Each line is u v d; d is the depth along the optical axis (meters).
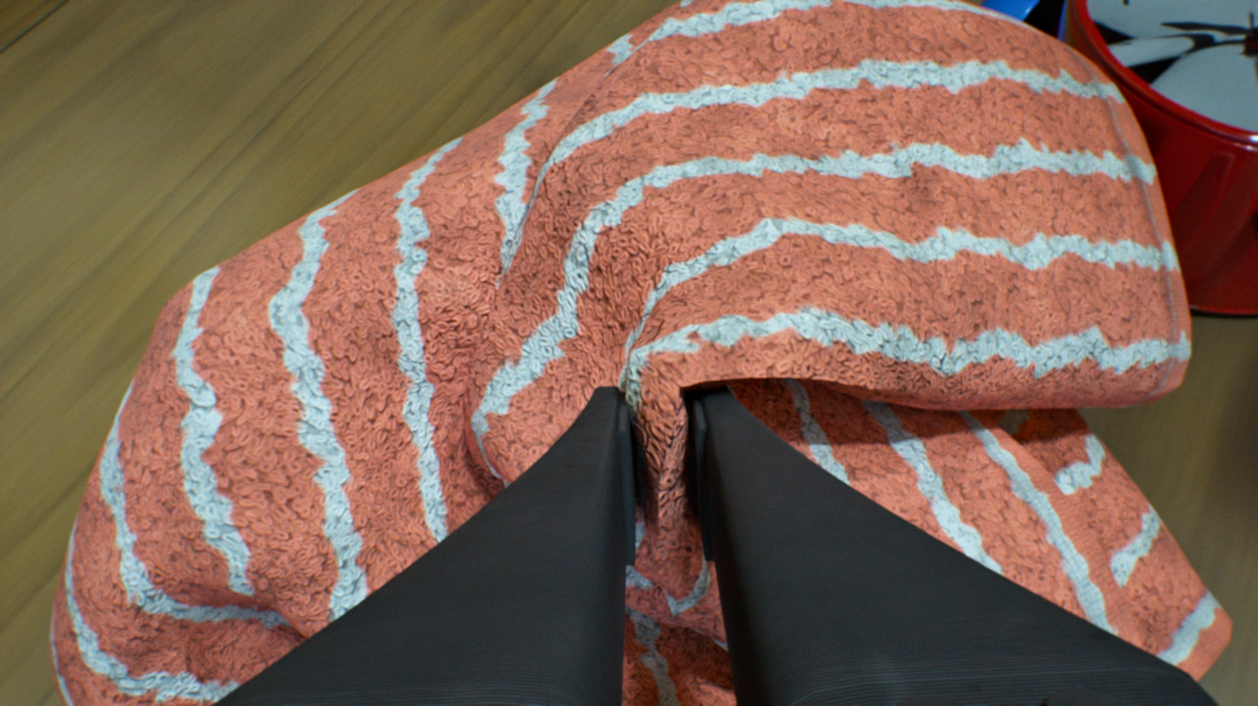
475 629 0.071
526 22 0.333
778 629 0.069
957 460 0.164
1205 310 0.243
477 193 0.168
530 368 0.152
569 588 0.077
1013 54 0.183
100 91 0.333
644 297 0.145
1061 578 0.157
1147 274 0.181
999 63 0.179
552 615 0.073
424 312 0.164
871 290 0.142
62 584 0.166
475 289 0.166
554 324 0.150
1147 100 0.215
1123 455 0.227
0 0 0.368
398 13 0.342
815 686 0.061
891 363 0.140
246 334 0.158
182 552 0.152
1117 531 0.191
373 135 0.309
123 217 0.298
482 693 0.062
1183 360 0.188
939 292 0.150
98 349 0.270
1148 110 0.216
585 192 0.151
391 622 0.073
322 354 0.159
